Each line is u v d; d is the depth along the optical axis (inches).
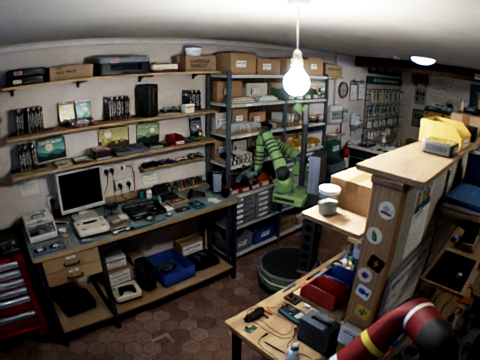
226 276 134.71
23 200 92.05
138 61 96.92
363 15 54.09
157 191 121.17
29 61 83.49
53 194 99.20
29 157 85.79
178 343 96.46
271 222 160.67
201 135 132.88
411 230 40.29
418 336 27.26
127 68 96.11
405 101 257.22
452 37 59.82
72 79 84.06
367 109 220.91
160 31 92.96
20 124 81.78
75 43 91.44
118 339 94.91
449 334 25.03
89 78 87.50
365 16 54.82
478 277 75.42
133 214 103.02
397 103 255.54
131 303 104.45
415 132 255.90
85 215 102.25
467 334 55.56
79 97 98.25
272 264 125.92
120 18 62.17
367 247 38.27
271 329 64.36
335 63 184.46
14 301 78.14
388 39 86.06
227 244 138.64
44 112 91.30
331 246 158.79
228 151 126.89
